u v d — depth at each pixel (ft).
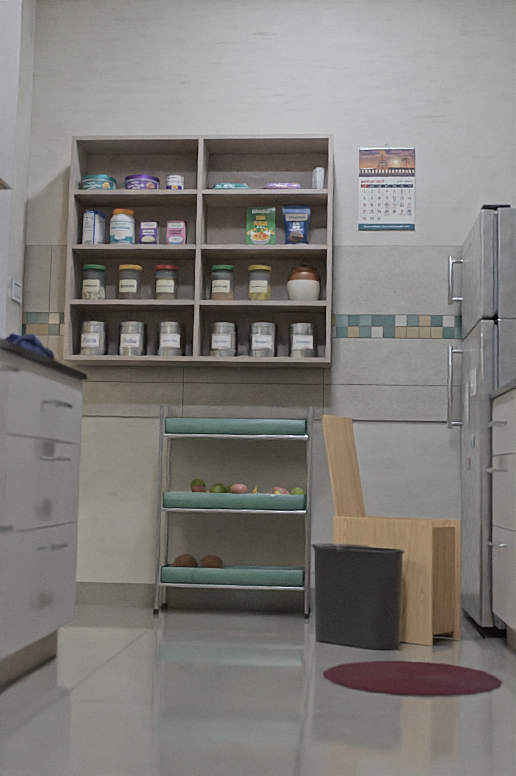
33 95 14.872
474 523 12.316
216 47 14.719
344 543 11.928
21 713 7.575
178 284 14.378
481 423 11.929
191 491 14.152
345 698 8.334
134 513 14.187
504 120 14.287
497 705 8.176
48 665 9.513
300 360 13.475
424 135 14.358
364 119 14.448
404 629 11.304
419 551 11.262
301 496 13.295
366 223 14.288
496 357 12.016
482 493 11.849
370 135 14.419
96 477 14.276
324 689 8.677
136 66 14.789
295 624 12.559
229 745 6.789
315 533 13.964
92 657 9.983
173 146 14.209
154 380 14.312
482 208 12.219
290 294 13.780
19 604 8.399
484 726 7.459
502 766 6.407
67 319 13.777
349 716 7.697
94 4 14.928
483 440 11.901
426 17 14.514
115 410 14.316
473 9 14.471
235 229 14.387
